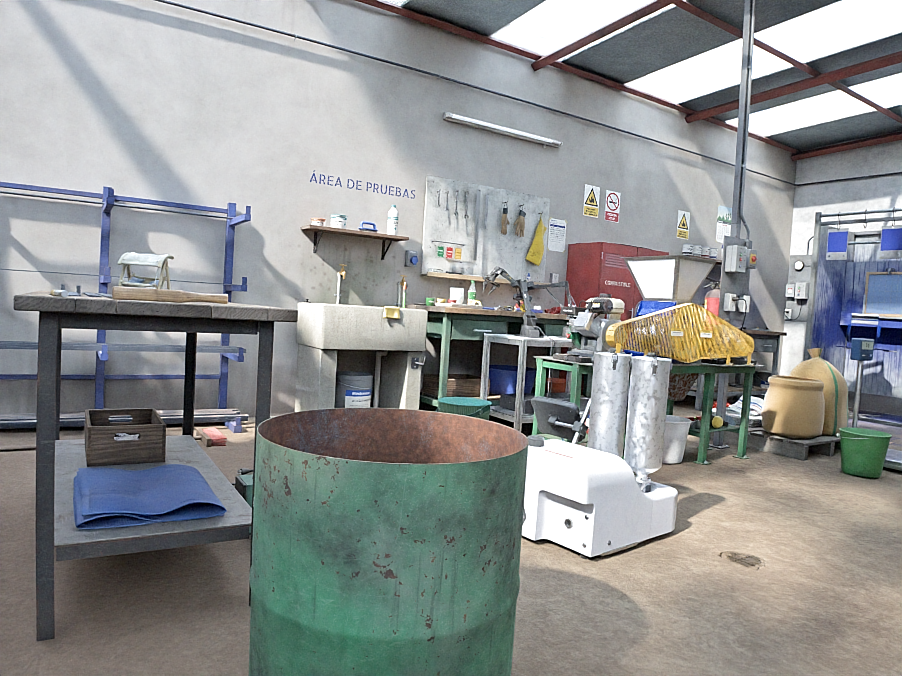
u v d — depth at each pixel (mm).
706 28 4906
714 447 4425
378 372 4754
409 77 4935
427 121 5051
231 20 4164
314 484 1086
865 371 7140
